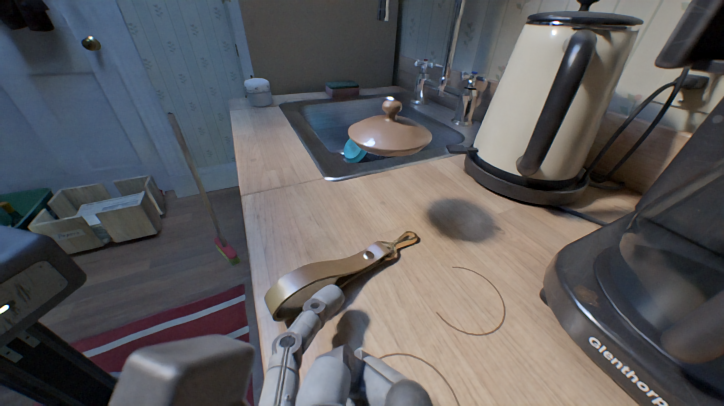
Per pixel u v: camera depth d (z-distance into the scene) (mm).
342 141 808
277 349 150
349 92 792
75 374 569
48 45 1244
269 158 450
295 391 132
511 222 335
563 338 215
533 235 316
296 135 537
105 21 1217
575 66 236
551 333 218
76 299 1154
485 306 236
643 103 315
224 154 1790
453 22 574
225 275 1288
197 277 1272
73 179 1561
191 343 68
